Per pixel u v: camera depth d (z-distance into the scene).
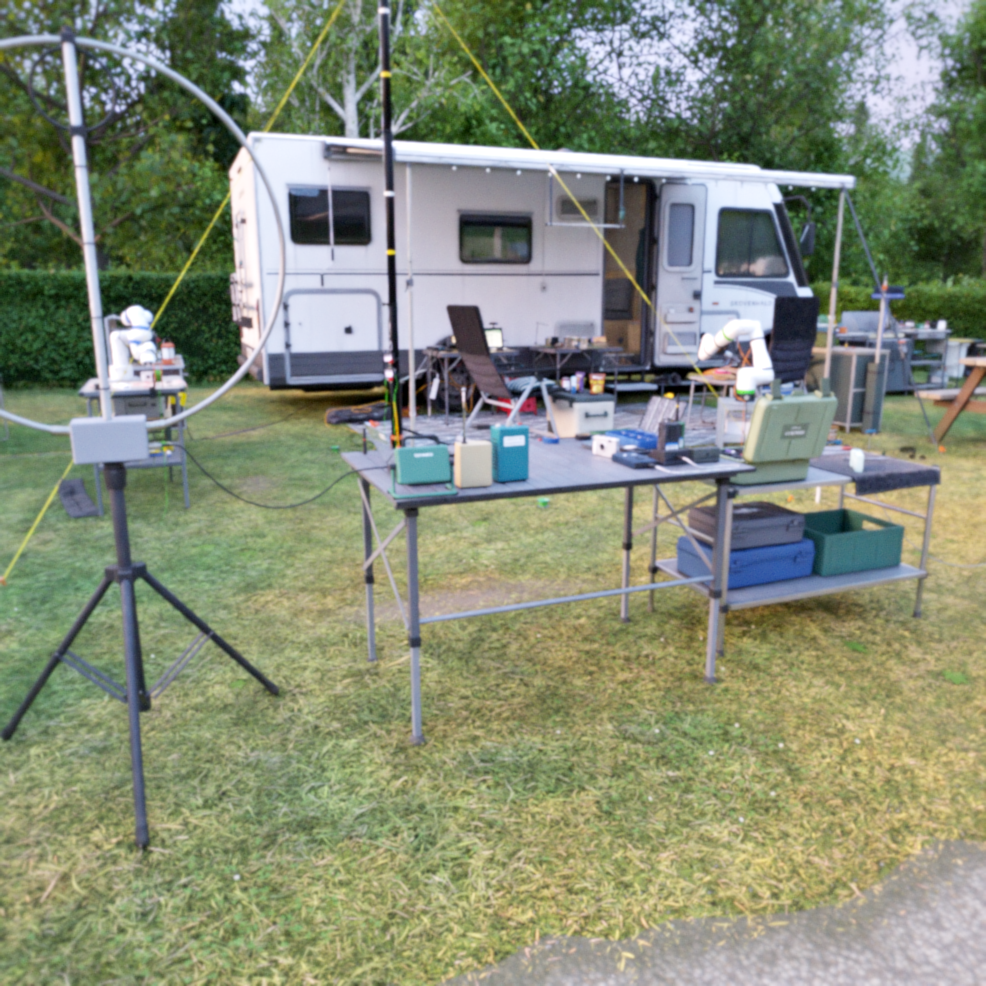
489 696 2.549
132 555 3.920
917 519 4.555
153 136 14.960
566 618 3.160
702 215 9.013
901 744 2.254
